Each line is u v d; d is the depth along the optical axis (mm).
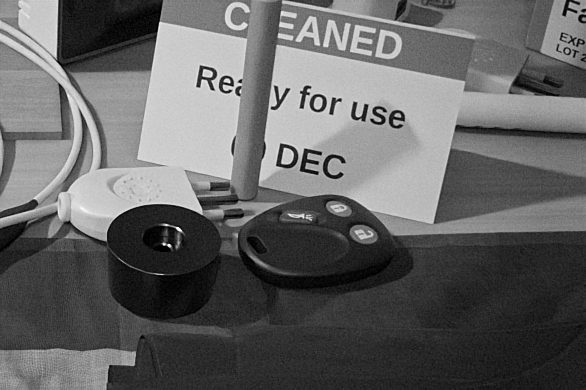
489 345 447
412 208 519
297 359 435
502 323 472
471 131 573
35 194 523
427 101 509
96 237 494
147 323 464
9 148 547
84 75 595
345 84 516
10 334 456
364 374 429
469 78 589
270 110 526
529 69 601
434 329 455
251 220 498
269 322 467
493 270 496
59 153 546
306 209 501
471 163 554
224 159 535
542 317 476
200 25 526
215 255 460
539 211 529
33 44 600
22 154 544
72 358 448
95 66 602
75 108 567
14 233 491
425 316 473
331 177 525
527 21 655
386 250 487
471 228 518
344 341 446
